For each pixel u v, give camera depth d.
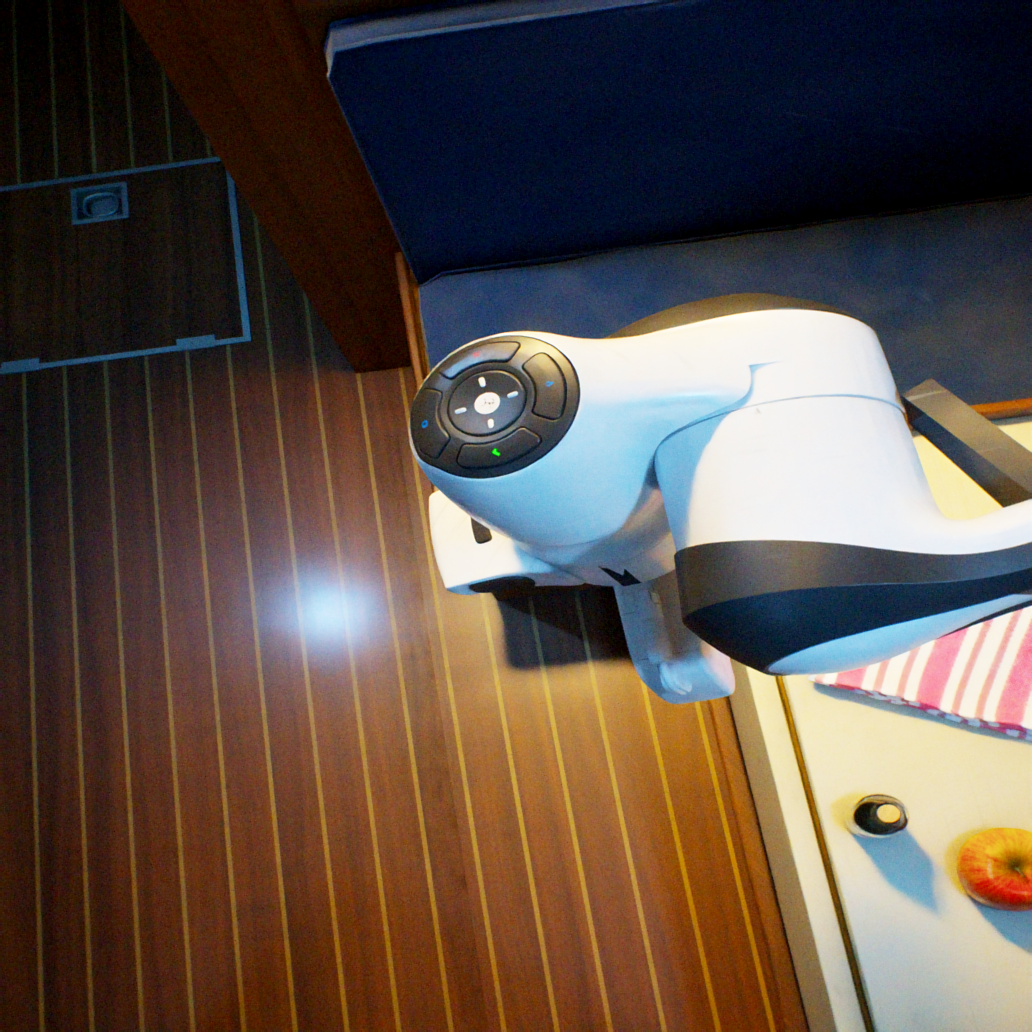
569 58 1.232
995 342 1.484
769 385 0.486
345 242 1.669
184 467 2.044
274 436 2.050
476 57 1.215
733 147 1.421
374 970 1.734
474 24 1.168
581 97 1.298
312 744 1.858
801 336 0.495
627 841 1.768
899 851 1.043
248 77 1.322
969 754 1.067
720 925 1.717
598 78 1.269
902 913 1.026
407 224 1.498
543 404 0.473
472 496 0.497
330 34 1.197
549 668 1.869
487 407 0.485
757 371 0.490
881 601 0.453
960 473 1.160
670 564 0.615
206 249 2.195
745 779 1.389
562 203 1.490
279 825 1.818
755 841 1.363
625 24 1.187
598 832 1.776
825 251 1.551
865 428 0.483
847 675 1.080
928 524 0.465
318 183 1.528
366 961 1.740
